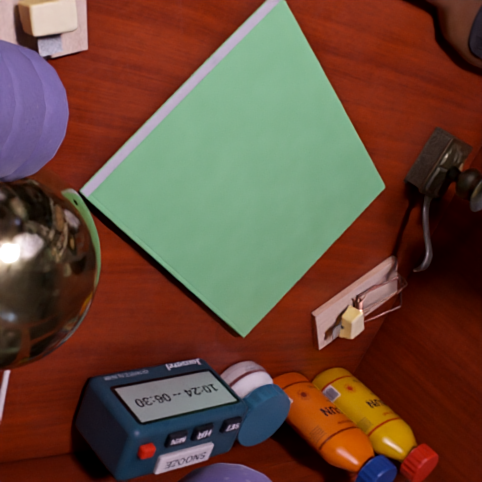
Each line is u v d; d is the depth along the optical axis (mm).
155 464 578
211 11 483
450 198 779
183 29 477
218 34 496
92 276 359
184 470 672
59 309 343
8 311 328
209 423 593
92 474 619
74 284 346
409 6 592
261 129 549
